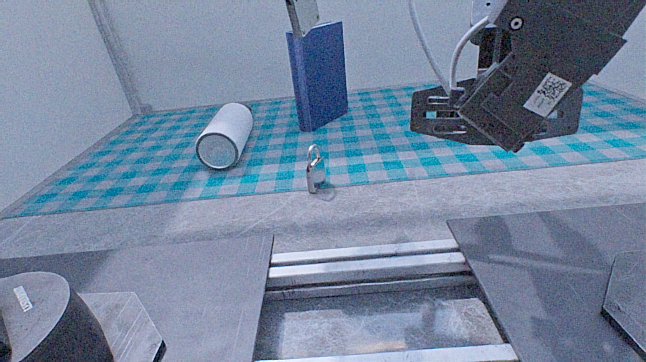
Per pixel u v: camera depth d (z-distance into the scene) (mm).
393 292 406
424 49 274
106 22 1026
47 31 840
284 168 710
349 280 407
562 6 192
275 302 412
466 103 238
